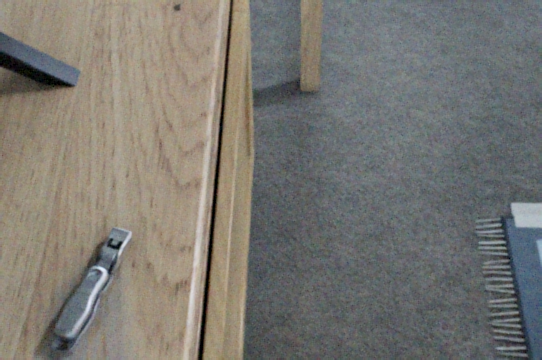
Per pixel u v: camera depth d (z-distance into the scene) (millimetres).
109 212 596
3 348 530
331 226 1282
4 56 652
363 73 1494
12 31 714
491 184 1335
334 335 1165
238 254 1033
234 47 951
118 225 589
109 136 641
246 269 1106
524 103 1447
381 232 1276
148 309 547
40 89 672
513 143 1390
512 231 1271
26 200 602
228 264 768
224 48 942
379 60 1515
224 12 748
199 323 723
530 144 1388
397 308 1193
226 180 829
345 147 1384
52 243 579
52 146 634
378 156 1371
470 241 1266
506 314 1185
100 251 563
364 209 1303
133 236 583
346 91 1465
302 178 1342
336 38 1551
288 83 1477
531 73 1493
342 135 1400
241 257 1090
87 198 604
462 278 1225
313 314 1186
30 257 572
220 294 747
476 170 1353
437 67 1503
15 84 675
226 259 770
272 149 1380
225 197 816
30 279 561
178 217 593
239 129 891
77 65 690
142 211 596
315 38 1366
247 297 1203
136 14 730
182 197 604
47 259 571
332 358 1144
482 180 1340
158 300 551
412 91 1465
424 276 1227
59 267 567
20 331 537
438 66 1505
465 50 1531
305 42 1373
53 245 578
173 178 615
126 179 615
